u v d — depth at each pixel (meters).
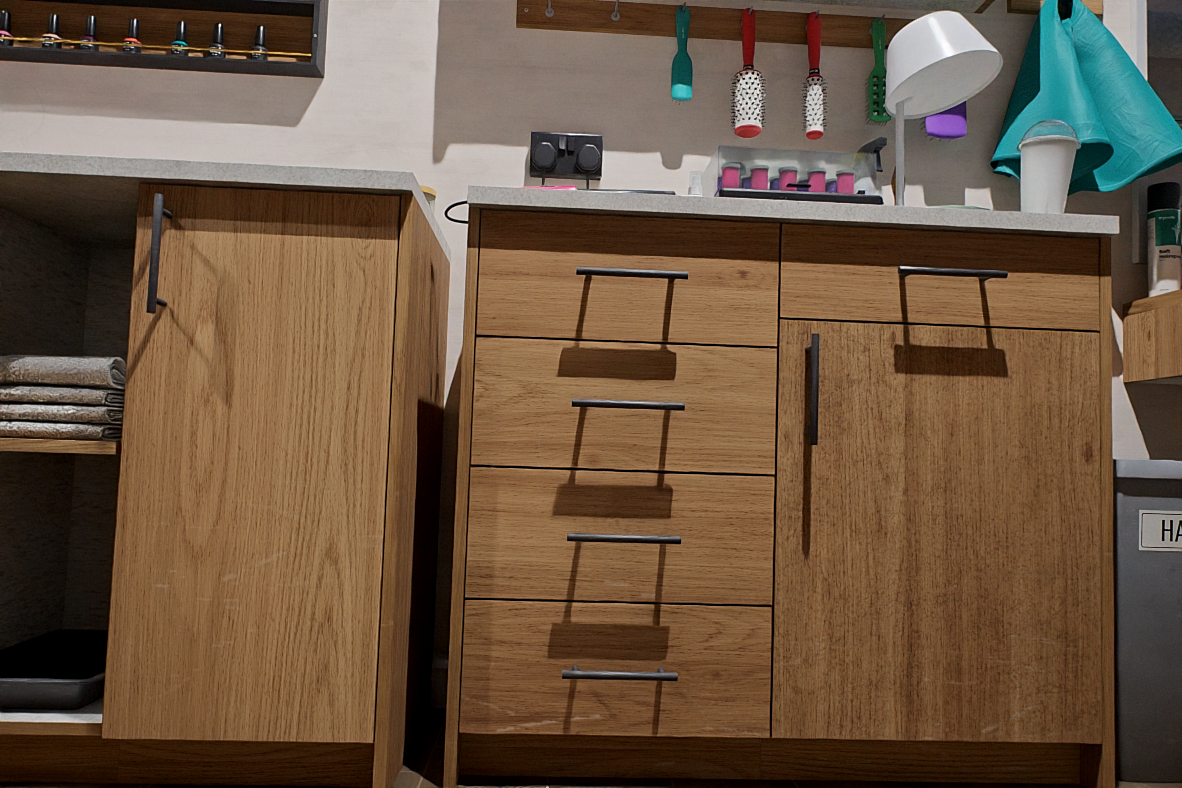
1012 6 1.865
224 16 1.785
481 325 1.346
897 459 1.367
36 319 1.564
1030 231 1.393
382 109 1.795
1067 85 1.722
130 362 1.263
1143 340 1.783
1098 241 1.409
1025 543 1.370
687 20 1.784
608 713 1.318
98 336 1.725
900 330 1.381
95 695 1.334
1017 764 1.406
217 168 1.268
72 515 1.700
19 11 1.763
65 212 1.474
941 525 1.364
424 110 1.800
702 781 1.367
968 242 1.397
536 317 1.351
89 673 1.490
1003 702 1.351
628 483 1.342
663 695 1.324
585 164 1.753
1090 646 1.364
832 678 1.340
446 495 1.751
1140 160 1.704
